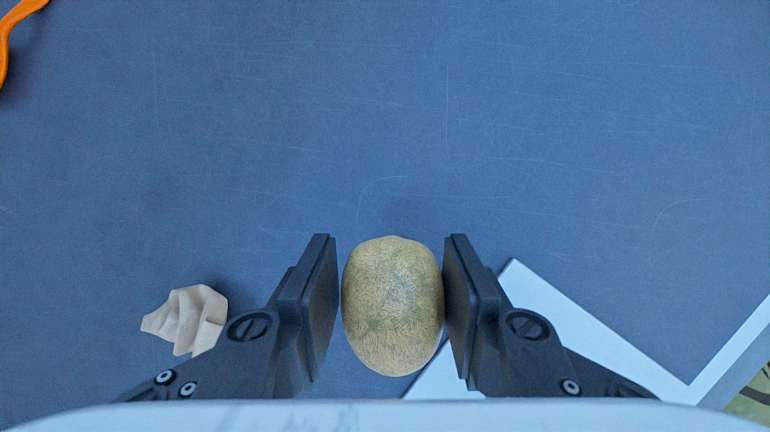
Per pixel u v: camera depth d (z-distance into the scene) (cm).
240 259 42.4
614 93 38.6
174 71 40.4
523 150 39.7
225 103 40.5
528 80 38.9
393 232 41.2
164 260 42.8
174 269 42.8
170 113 40.9
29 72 41.1
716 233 39.7
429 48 38.9
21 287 44.0
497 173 40.0
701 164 39.0
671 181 39.3
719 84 38.0
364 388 43.4
